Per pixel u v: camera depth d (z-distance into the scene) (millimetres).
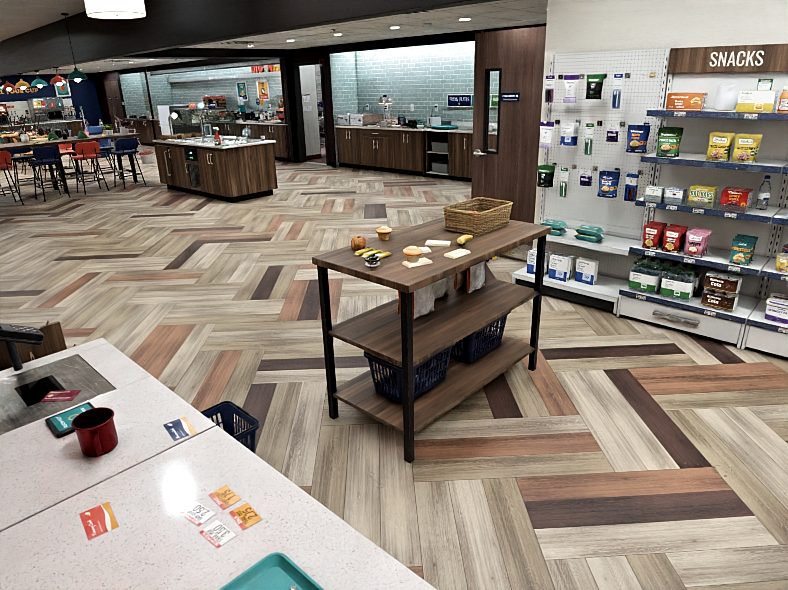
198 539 969
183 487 1098
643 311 3832
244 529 988
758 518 2128
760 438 2602
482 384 2868
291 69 11835
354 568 902
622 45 3878
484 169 5287
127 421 1324
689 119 3669
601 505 2235
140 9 5389
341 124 11156
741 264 3422
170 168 9303
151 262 5602
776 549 1982
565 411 2881
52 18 9801
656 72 3727
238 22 6256
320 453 2616
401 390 2660
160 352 3671
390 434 2743
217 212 7755
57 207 8524
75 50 9906
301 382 3249
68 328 4089
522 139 4883
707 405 2883
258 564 897
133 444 1237
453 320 2770
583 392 3049
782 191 3405
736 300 3455
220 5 6406
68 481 1121
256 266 5367
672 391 3025
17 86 13000
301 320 4105
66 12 9189
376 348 2504
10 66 13105
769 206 3471
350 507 2274
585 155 4247
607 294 4037
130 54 8616
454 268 2388
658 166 3886
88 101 19265
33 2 8023
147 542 964
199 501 1060
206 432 1274
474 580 1917
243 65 12930
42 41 11020
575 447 2597
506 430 2743
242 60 12811
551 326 3873
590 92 3894
